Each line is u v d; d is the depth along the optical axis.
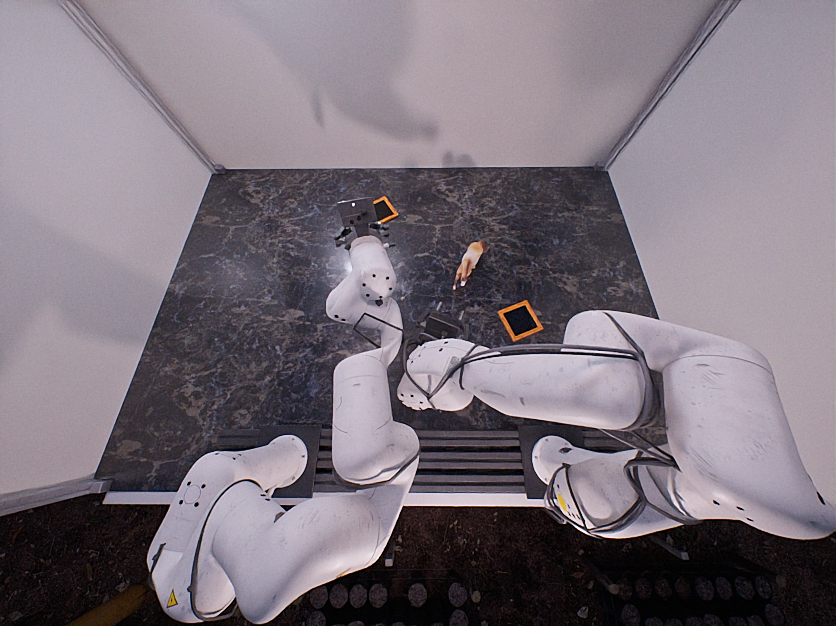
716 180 0.738
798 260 0.577
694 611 1.195
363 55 0.811
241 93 0.909
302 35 0.768
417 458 0.393
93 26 0.742
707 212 0.761
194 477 0.448
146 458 0.776
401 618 1.179
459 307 0.940
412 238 1.050
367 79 0.870
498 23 0.743
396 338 0.478
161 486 0.750
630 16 0.729
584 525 0.394
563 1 0.703
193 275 0.998
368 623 1.202
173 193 1.004
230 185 1.162
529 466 0.718
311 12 0.723
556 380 0.297
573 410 0.284
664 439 0.780
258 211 1.107
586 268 0.992
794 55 0.582
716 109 0.737
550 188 1.137
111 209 0.804
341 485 0.327
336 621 1.169
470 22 0.741
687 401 0.269
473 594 1.132
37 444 0.648
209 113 0.971
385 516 0.376
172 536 0.417
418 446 0.403
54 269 0.679
